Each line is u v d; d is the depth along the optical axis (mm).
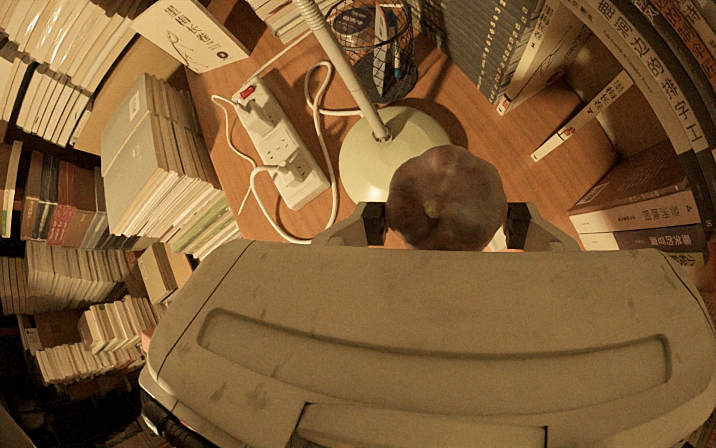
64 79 331
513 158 304
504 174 306
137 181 346
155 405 56
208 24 322
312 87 386
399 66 305
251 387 53
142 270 847
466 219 99
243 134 409
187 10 277
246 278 88
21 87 220
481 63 275
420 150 292
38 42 183
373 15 343
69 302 714
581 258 64
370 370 56
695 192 70
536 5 131
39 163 375
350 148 322
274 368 60
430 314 64
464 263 76
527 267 68
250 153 400
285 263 92
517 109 307
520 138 303
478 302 64
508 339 52
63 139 434
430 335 59
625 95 197
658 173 125
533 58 185
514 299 61
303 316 71
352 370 57
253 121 315
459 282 71
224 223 549
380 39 258
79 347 553
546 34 149
